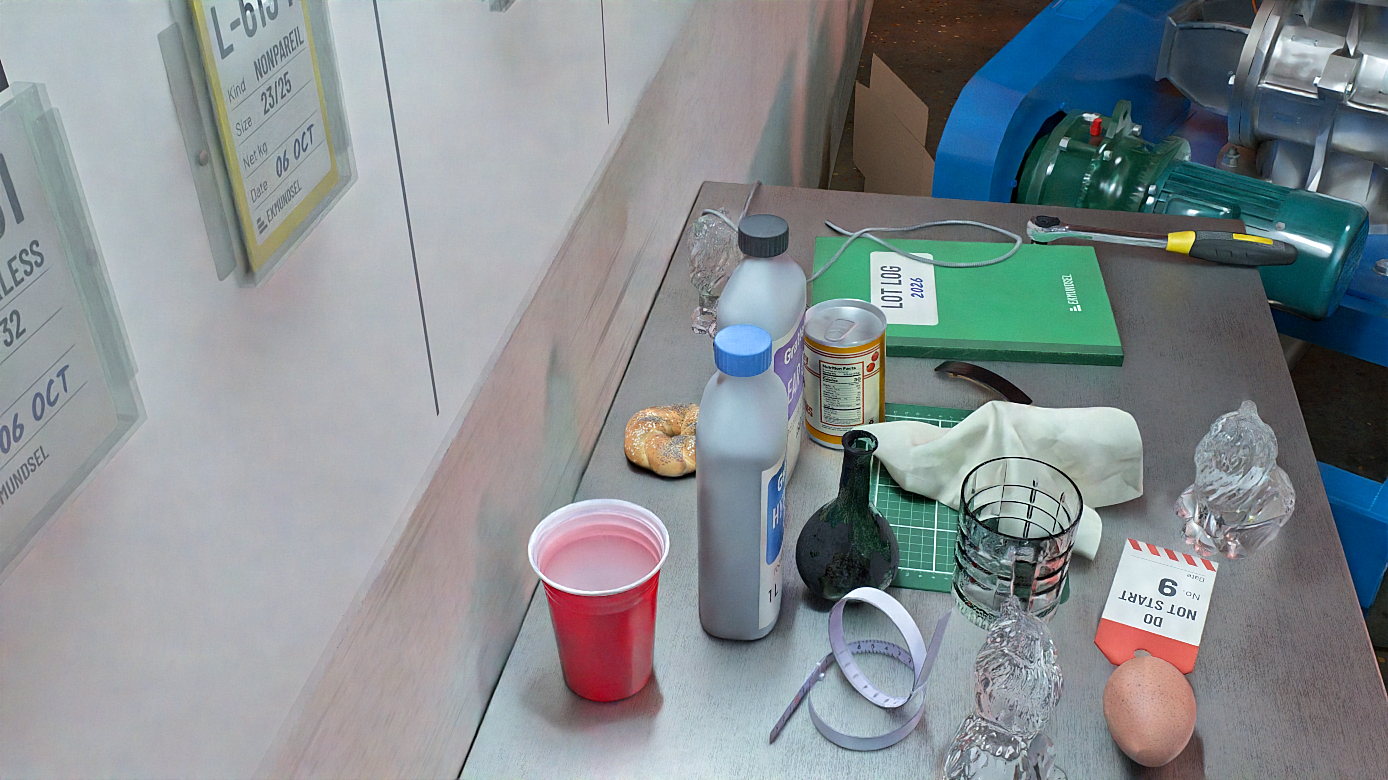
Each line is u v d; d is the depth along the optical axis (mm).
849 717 927
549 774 891
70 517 425
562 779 887
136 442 457
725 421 890
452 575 846
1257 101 2306
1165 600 1014
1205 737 909
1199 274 1413
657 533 919
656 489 1133
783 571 1049
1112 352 1269
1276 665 961
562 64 920
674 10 1274
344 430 624
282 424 562
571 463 1117
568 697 946
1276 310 2189
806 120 2789
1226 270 1419
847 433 958
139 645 471
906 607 1014
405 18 648
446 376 752
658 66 1229
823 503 1115
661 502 1119
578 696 946
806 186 2929
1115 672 898
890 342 1288
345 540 637
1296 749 899
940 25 4554
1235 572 1041
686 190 1516
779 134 2343
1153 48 2406
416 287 695
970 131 2018
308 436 587
